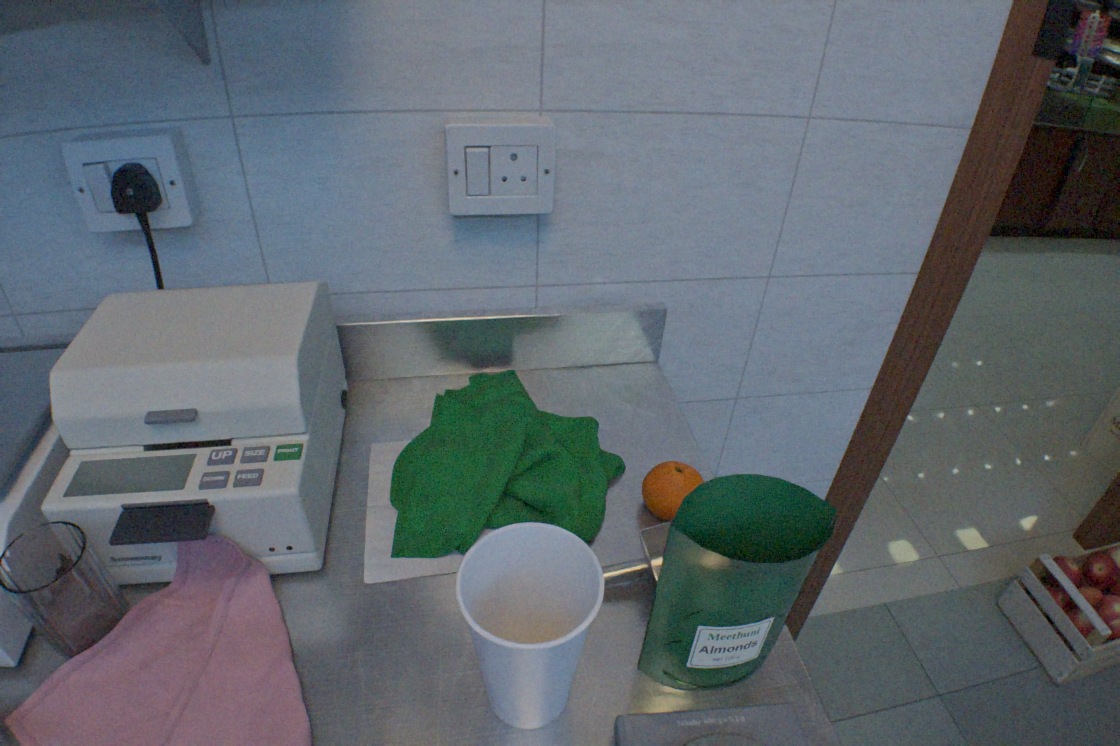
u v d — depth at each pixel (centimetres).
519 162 62.2
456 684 46.2
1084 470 202.2
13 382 54.1
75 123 54.7
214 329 51.7
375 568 53.8
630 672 47.8
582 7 57.9
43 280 63.0
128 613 45.6
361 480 62.0
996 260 339.4
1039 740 128.2
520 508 58.7
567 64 60.8
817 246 79.0
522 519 56.8
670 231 74.0
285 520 48.2
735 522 42.1
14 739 38.6
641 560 53.1
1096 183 353.1
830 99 67.5
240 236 65.0
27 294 63.5
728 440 97.7
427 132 62.3
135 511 44.8
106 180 55.0
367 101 59.5
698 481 58.6
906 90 68.2
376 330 71.0
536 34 58.7
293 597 51.0
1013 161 75.5
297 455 49.2
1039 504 188.5
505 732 43.5
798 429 99.1
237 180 61.5
